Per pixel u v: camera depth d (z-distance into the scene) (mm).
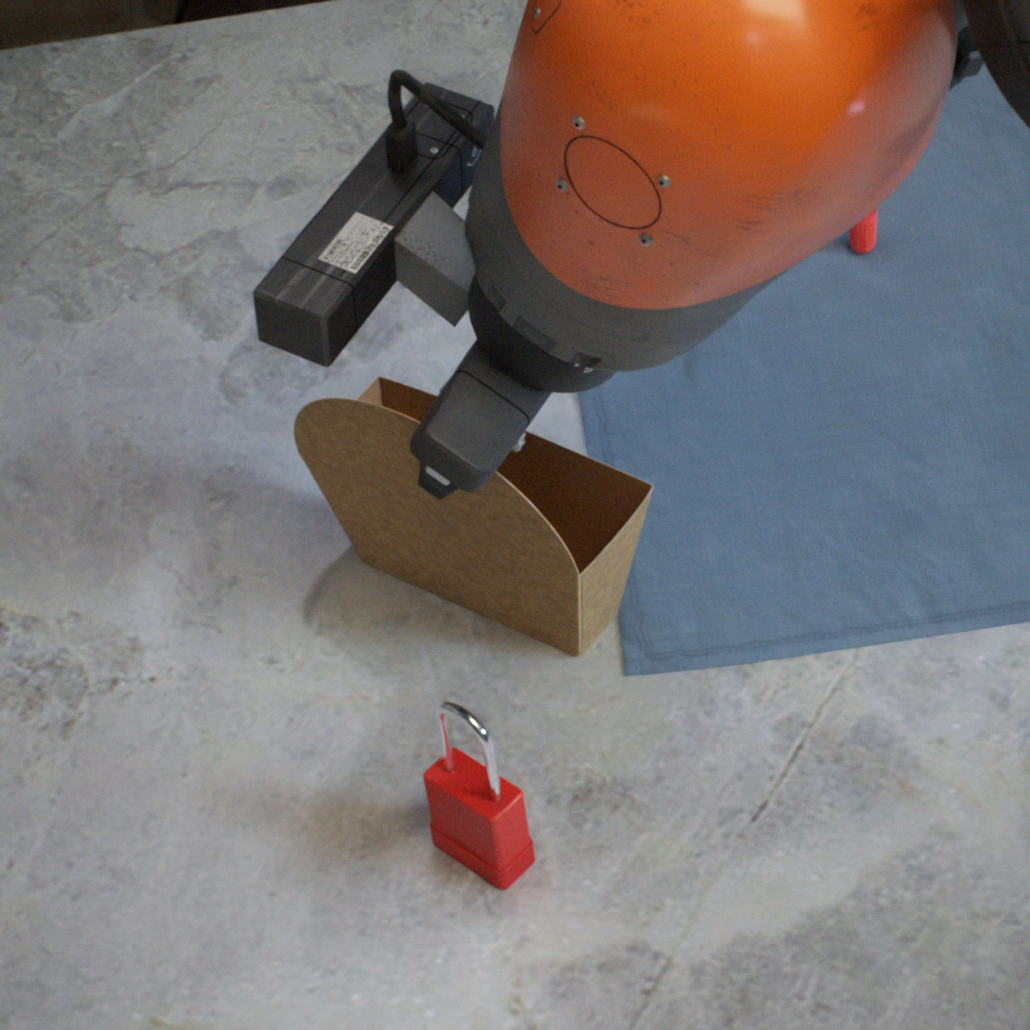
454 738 1140
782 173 788
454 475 978
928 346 1275
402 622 1187
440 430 971
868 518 1204
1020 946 1045
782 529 1204
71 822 1128
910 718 1126
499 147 878
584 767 1124
